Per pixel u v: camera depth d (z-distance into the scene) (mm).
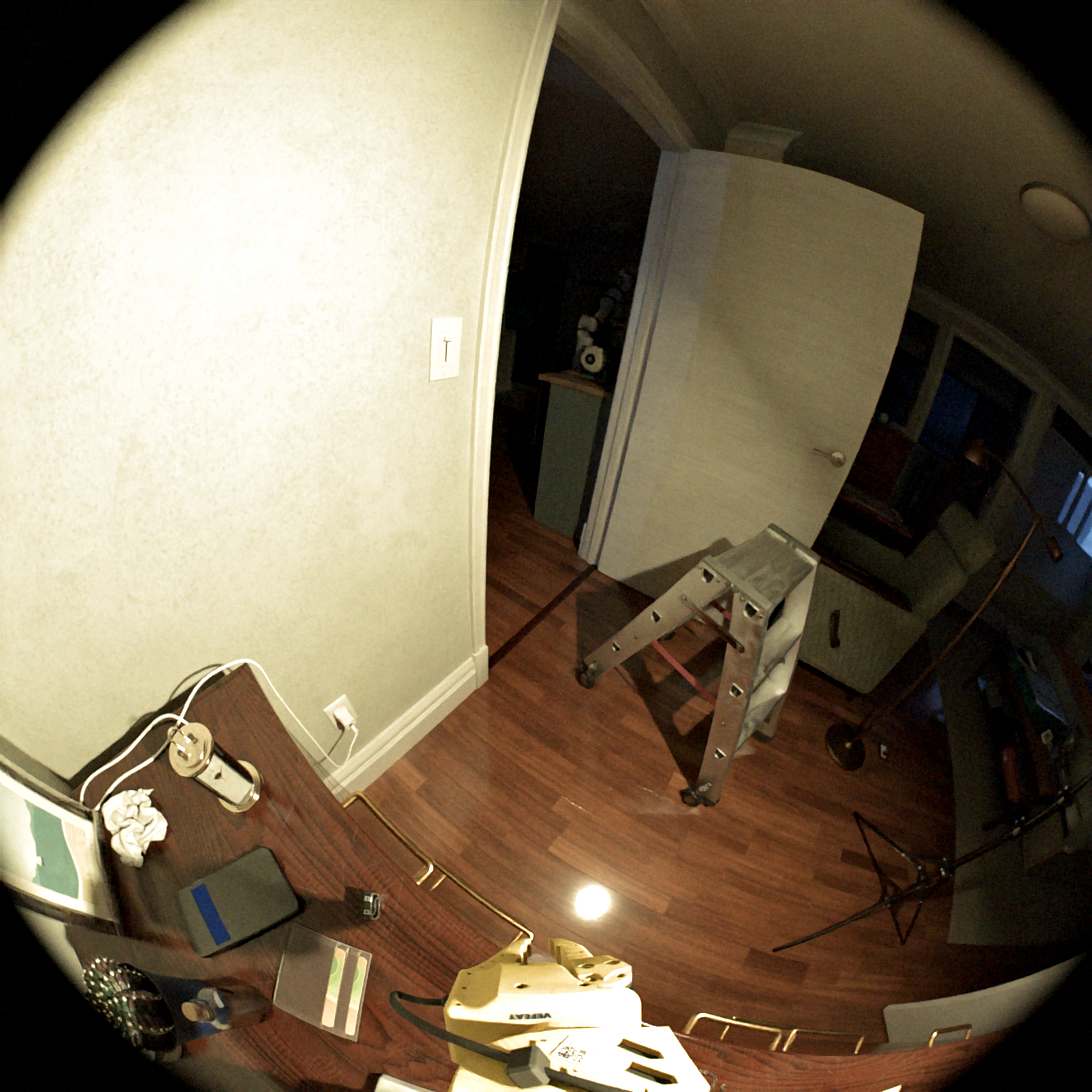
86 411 148
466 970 77
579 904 740
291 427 426
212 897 121
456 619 1038
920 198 693
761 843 902
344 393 479
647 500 1647
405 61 186
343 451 525
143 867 97
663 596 999
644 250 1175
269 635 511
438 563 867
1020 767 704
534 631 1592
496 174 454
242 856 175
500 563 1923
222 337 277
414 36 153
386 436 588
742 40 325
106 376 158
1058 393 1041
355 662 735
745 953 580
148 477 256
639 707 1349
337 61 127
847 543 1703
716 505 1482
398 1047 81
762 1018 366
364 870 215
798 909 676
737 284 1041
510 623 1606
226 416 331
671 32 363
